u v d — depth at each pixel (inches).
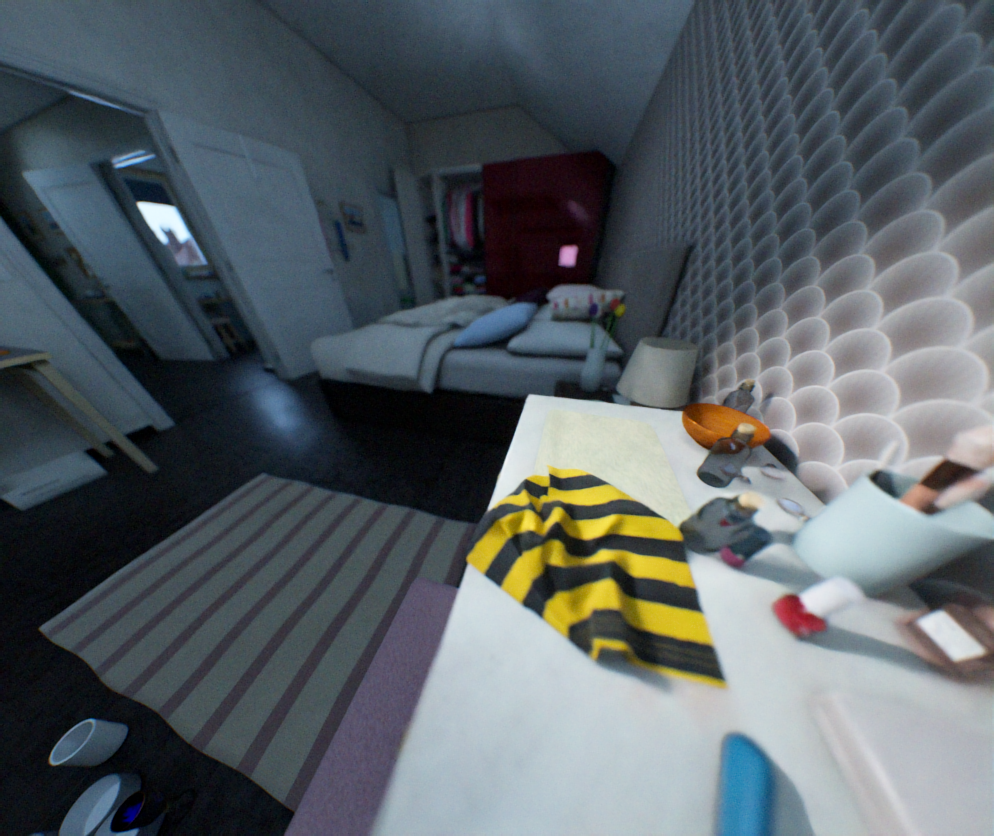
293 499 47.72
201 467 55.65
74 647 27.62
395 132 138.90
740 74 24.99
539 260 144.92
